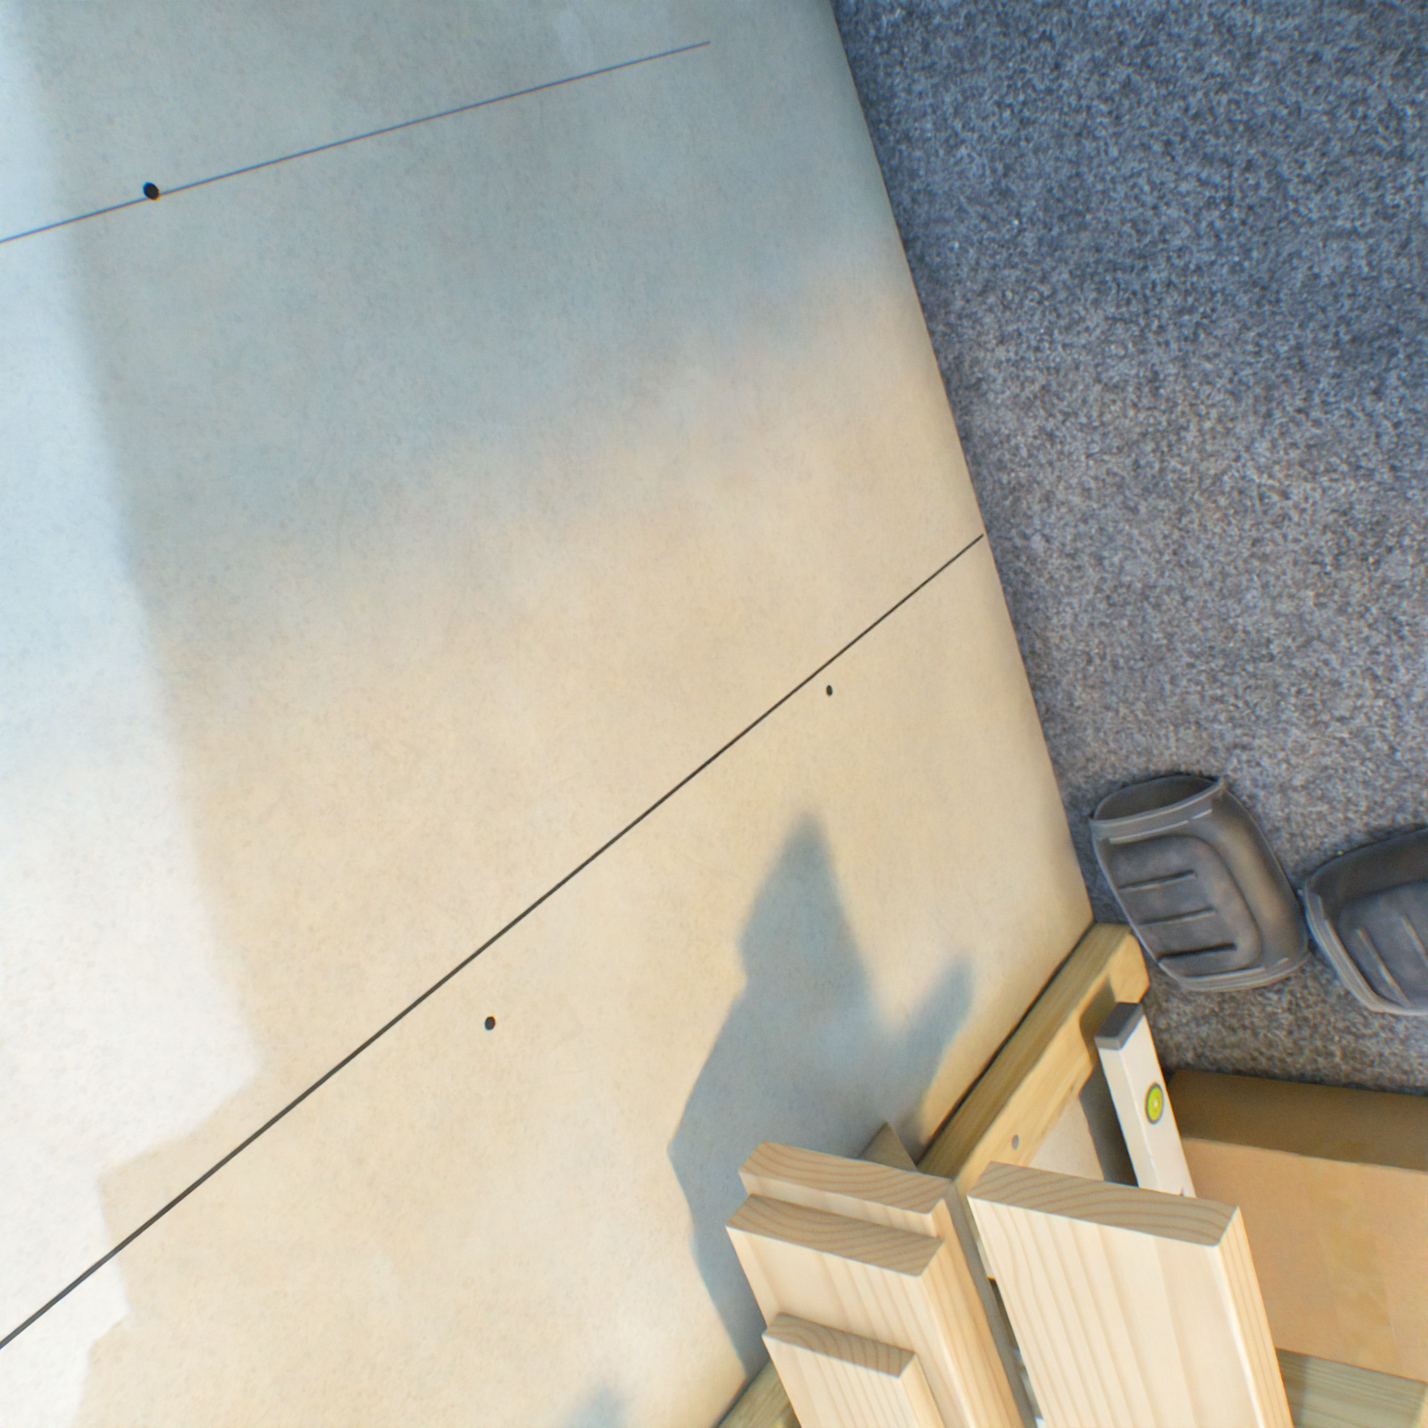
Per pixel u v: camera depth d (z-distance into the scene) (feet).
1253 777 3.732
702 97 3.068
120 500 2.110
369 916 2.416
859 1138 3.404
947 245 3.535
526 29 2.705
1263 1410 2.257
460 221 2.583
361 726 2.413
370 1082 2.410
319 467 2.361
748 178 3.174
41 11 2.025
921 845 3.613
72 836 2.048
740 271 3.147
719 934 3.056
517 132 2.685
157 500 2.153
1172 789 3.813
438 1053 2.514
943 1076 3.669
